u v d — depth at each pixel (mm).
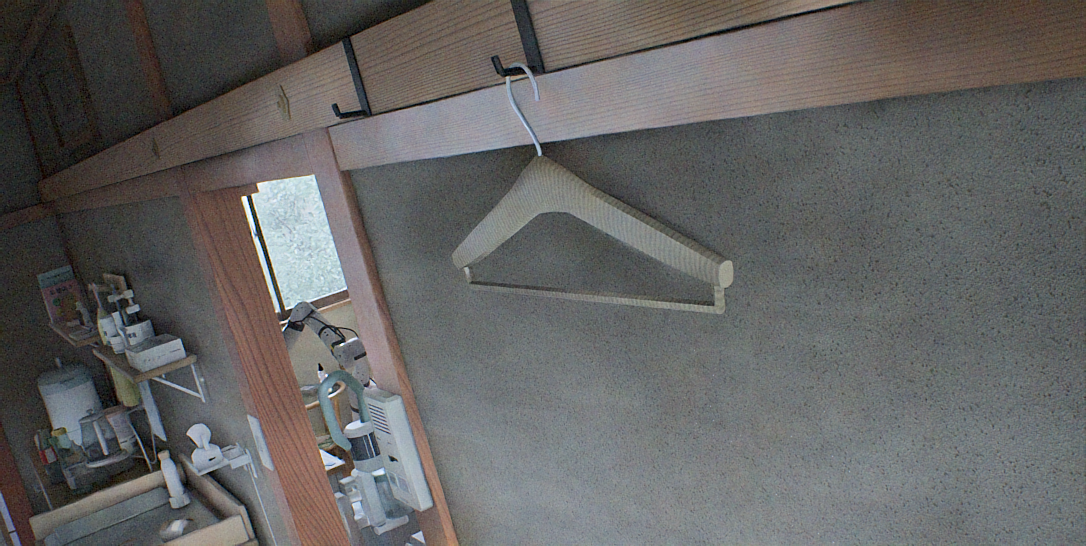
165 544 2829
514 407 1330
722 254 902
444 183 1299
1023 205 642
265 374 2462
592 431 1183
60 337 4936
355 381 2887
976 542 757
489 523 1518
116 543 3114
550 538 1363
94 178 3276
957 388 731
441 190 1312
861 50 694
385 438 1644
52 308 4691
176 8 2073
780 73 762
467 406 1451
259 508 2887
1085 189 602
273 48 1663
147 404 3702
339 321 6579
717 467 1004
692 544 1083
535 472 1338
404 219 1433
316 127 1468
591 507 1242
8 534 4925
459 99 1174
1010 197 648
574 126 1003
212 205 2392
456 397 1473
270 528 2763
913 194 712
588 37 881
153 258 3068
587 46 886
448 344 1439
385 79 1233
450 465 1573
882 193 735
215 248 2399
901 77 674
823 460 874
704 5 753
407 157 1334
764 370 902
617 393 1114
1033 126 618
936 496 778
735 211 871
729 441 975
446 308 1408
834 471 866
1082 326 631
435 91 1138
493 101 1114
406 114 1298
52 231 4903
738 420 954
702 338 962
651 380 1053
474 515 1557
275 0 1548
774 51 760
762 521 970
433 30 1100
